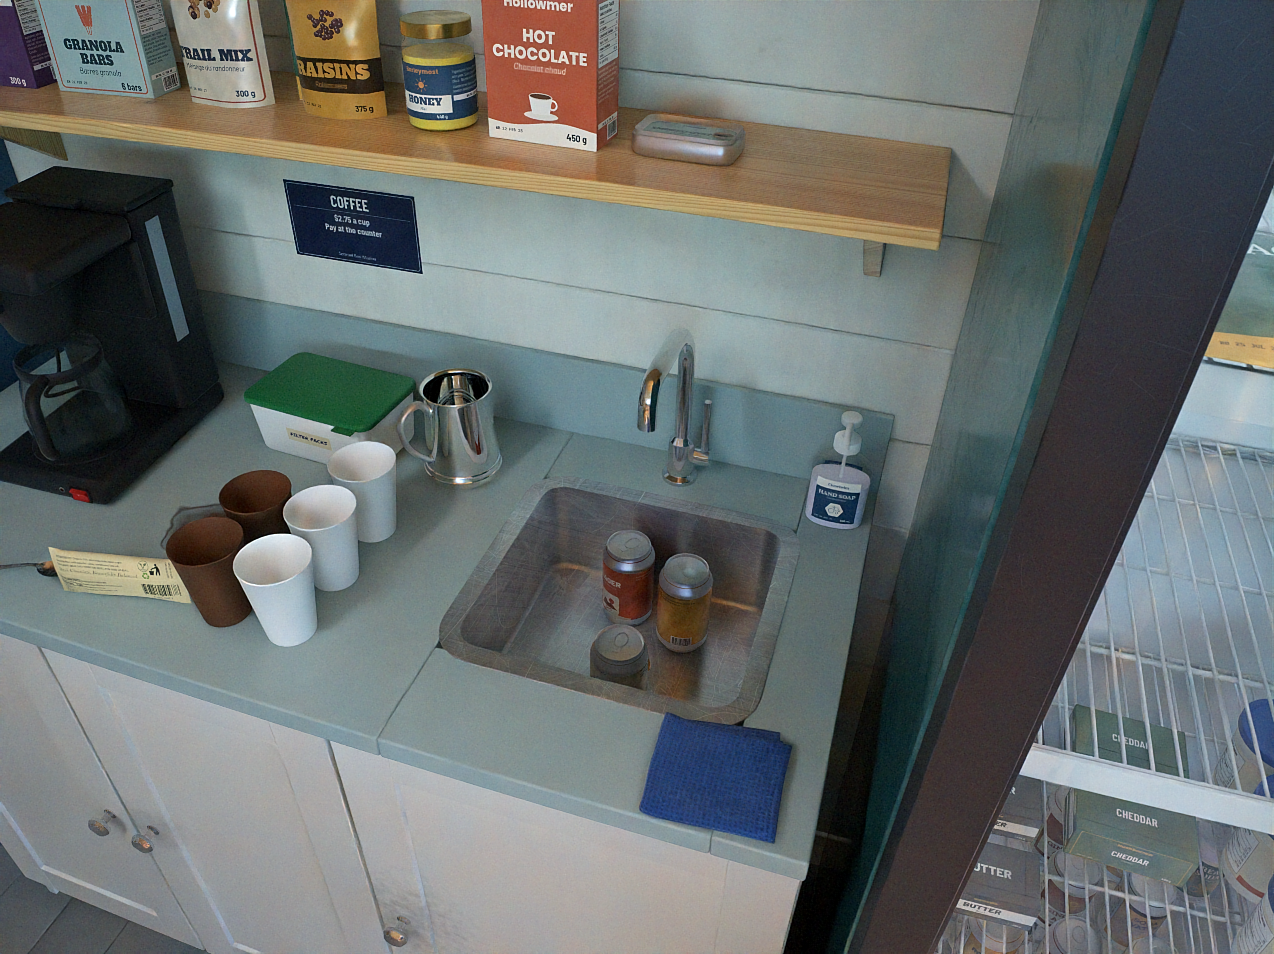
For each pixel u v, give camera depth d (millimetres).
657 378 1004
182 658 995
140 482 1233
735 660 1197
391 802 1028
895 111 985
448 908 1160
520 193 1172
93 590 1053
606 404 1303
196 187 1316
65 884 1569
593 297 1227
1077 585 479
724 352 1216
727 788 876
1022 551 478
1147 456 427
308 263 1335
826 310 1140
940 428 1071
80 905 1671
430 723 939
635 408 1292
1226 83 333
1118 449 430
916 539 1088
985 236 976
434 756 909
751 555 1220
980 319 855
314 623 1022
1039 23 823
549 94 919
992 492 562
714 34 994
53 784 1337
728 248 1132
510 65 916
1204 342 394
